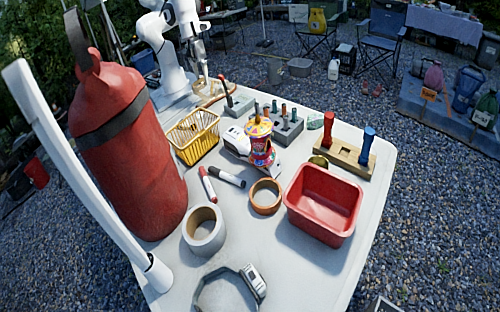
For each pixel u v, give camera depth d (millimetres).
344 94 2248
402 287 844
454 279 764
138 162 351
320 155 561
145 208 395
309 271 365
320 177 445
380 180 468
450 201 1076
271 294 350
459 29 2513
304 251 395
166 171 422
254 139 479
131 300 1065
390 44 2182
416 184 1253
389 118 1823
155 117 391
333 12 2708
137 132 333
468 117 1392
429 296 769
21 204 2025
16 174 2350
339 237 342
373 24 2340
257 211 472
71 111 254
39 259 1326
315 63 3009
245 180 556
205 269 404
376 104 2033
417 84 1929
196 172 611
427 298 767
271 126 476
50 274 1207
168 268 399
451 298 711
